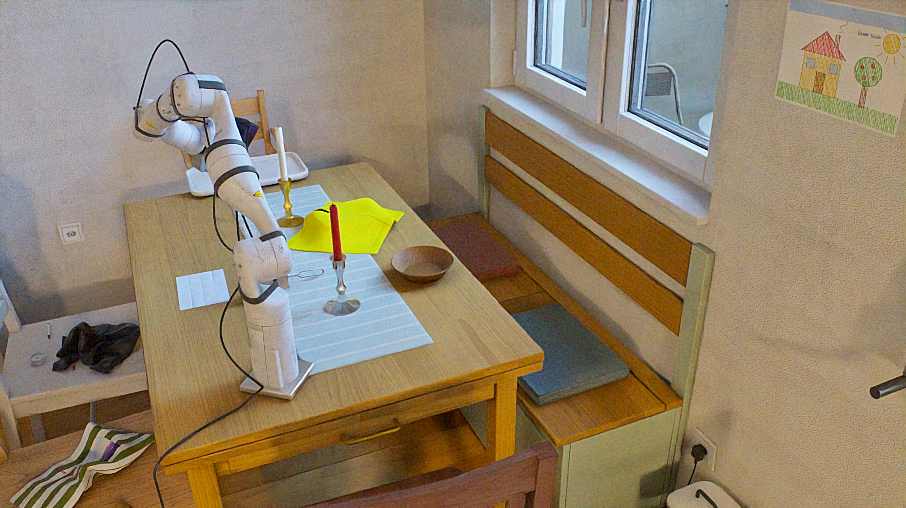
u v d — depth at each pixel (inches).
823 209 60.40
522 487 49.45
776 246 65.99
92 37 110.81
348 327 73.58
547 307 94.90
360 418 64.59
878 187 55.22
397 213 95.28
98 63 112.66
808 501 68.29
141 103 74.77
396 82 133.07
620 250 88.92
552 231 101.00
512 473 48.39
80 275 125.27
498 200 117.16
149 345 71.38
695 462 81.51
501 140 109.50
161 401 64.18
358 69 129.33
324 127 131.37
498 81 111.88
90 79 113.16
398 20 128.40
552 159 97.10
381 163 138.63
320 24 123.50
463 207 130.77
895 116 52.59
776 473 71.60
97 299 128.20
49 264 122.42
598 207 89.42
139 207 98.54
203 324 74.41
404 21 128.89
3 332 113.15
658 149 83.64
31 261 121.04
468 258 106.15
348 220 89.47
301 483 96.06
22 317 124.27
